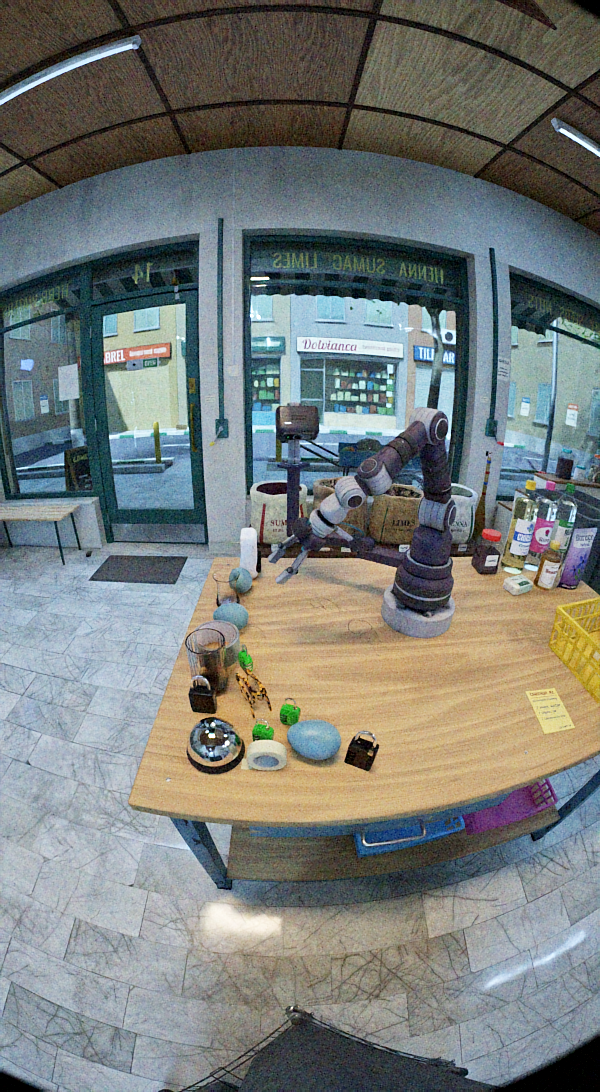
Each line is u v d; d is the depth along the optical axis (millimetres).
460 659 594
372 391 14049
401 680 562
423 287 3405
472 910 477
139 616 2030
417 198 1720
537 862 544
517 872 543
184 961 410
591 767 798
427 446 552
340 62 662
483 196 1615
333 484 2485
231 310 2171
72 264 2067
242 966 412
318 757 402
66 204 1748
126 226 1886
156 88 827
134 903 572
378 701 522
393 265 2245
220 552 2863
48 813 805
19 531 2923
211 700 492
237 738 426
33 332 9426
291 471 801
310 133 1418
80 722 1244
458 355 2519
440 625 654
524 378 10014
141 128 1208
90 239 1911
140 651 1733
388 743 440
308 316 11616
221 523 2779
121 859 714
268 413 13209
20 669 1479
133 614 2046
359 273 2283
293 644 672
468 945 363
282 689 560
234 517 2756
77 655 1652
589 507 1298
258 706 524
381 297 3618
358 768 405
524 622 672
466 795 332
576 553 736
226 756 400
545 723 405
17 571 2480
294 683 573
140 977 328
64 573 2492
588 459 7288
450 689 526
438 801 334
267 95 1010
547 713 423
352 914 566
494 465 2498
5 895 439
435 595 643
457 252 1915
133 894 602
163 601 2196
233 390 2392
